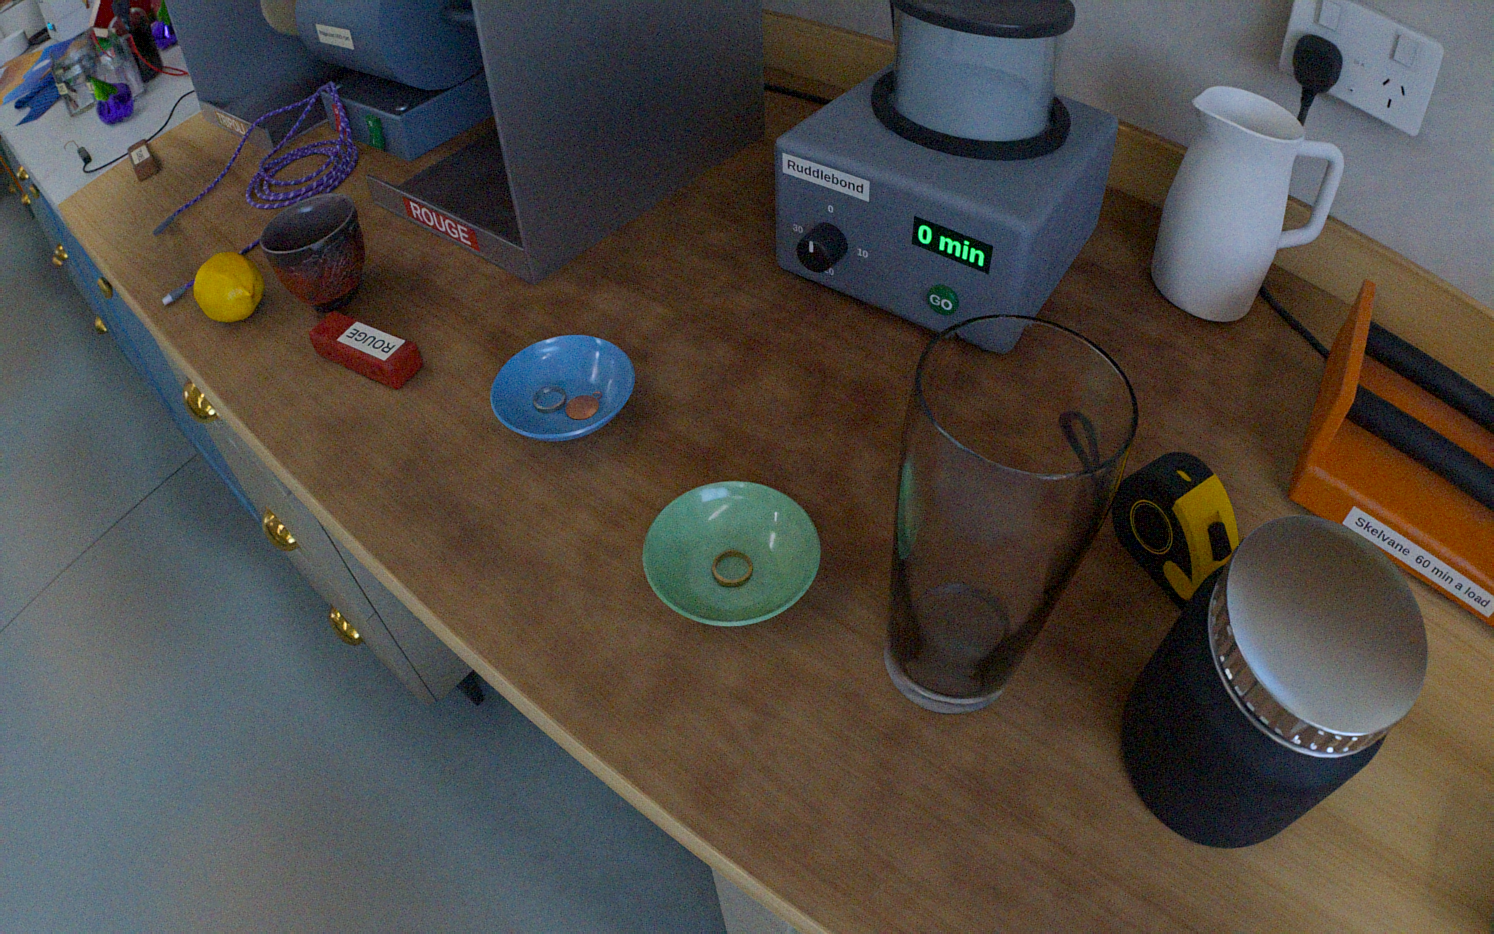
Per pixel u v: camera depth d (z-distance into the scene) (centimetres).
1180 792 31.6
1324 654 26.4
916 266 51.1
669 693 40.3
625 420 51.7
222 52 86.4
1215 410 50.1
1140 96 61.0
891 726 38.6
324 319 56.6
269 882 116.7
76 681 139.9
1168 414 50.0
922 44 71.6
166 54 114.1
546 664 41.5
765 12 78.8
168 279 66.5
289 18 81.5
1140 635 40.5
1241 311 54.6
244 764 130.2
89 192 82.2
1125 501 42.4
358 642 130.7
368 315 60.0
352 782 128.7
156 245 70.8
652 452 49.9
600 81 55.4
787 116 75.5
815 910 33.3
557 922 114.2
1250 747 27.4
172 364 102.0
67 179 86.4
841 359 54.1
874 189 49.2
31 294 236.2
